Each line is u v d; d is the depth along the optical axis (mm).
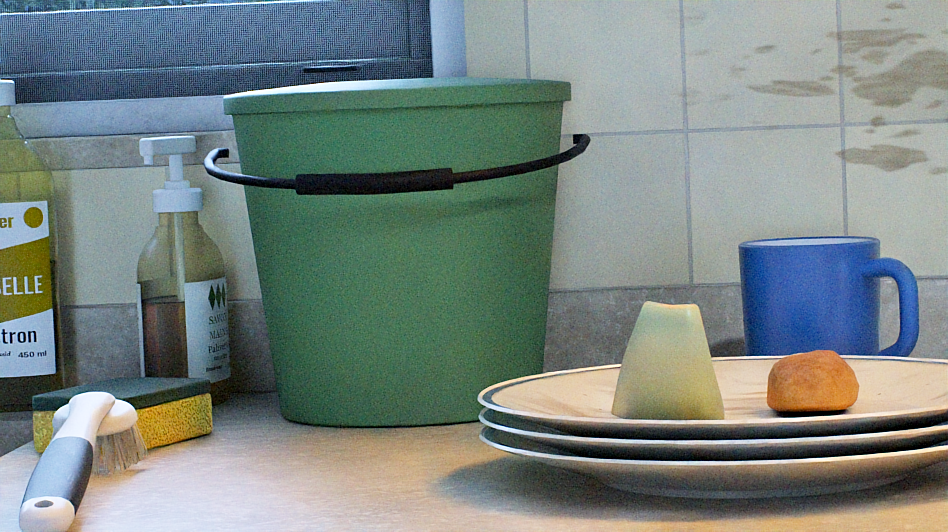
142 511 1196
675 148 1650
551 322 1656
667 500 1165
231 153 1683
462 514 1150
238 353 1676
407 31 1755
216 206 1679
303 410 1493
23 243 1614
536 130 1479
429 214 1445
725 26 1643
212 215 1680
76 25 1733
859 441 1112
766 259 1456
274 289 1495
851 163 1641
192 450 1404
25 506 1136
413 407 1463
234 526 1142
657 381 1169
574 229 1659
